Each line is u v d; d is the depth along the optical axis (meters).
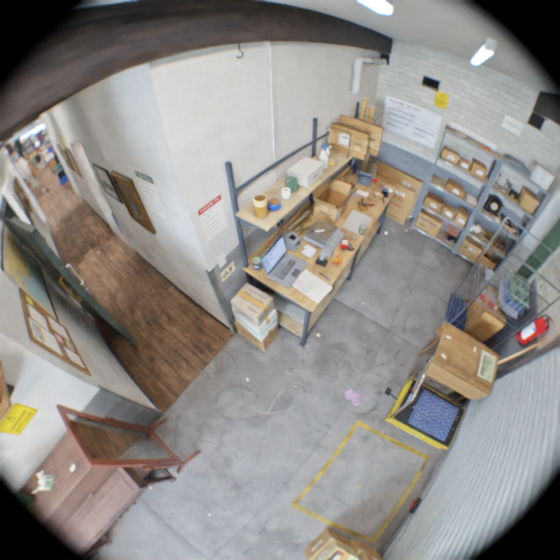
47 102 0.392
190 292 2.948
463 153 2.632
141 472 1.620
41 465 0.862
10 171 2.716
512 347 1.823
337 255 2.336
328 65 1.685
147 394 2.489
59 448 0.980
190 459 1.973
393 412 2.098
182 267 2.420
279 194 1.944
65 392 1.094
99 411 1.445
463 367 1.837
